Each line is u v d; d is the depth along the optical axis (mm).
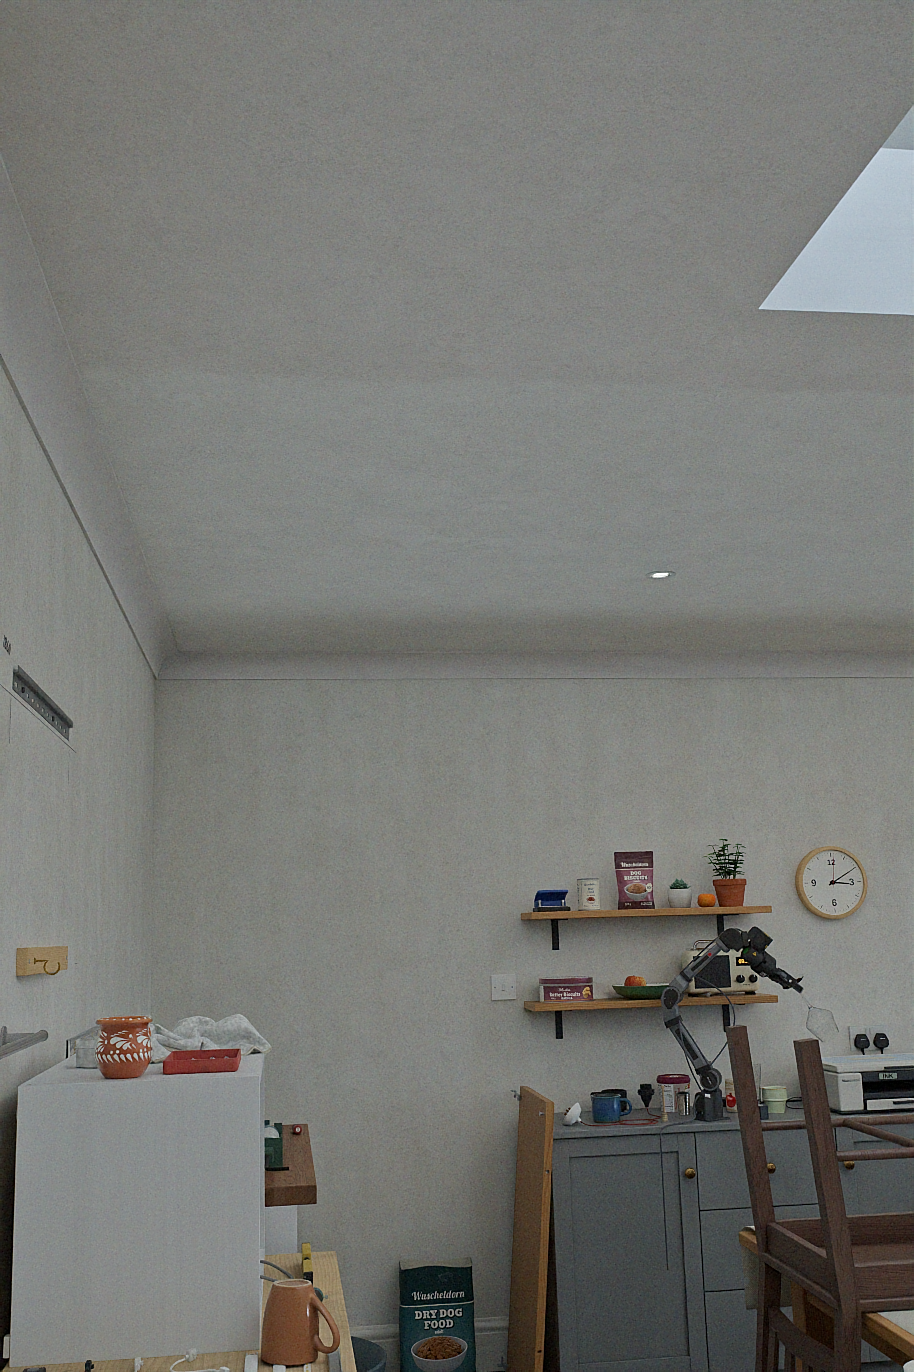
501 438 2664
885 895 4791
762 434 2683
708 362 2332
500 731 4715
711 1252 4060
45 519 2447
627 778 4745
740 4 1426
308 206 1796
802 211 1845
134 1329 1976
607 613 4176
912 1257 2531
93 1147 2016
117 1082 2038
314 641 4452
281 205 1791
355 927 4521
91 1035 2958
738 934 4266
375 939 4522
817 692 4902
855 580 3859
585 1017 4567
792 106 1607
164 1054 2332
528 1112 4243
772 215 1853
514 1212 4336
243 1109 2055
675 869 4706
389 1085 4439
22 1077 2208
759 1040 4632
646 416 2571
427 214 1825
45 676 2440
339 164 1700
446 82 1542
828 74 1548
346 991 4477
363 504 3048
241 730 4594
